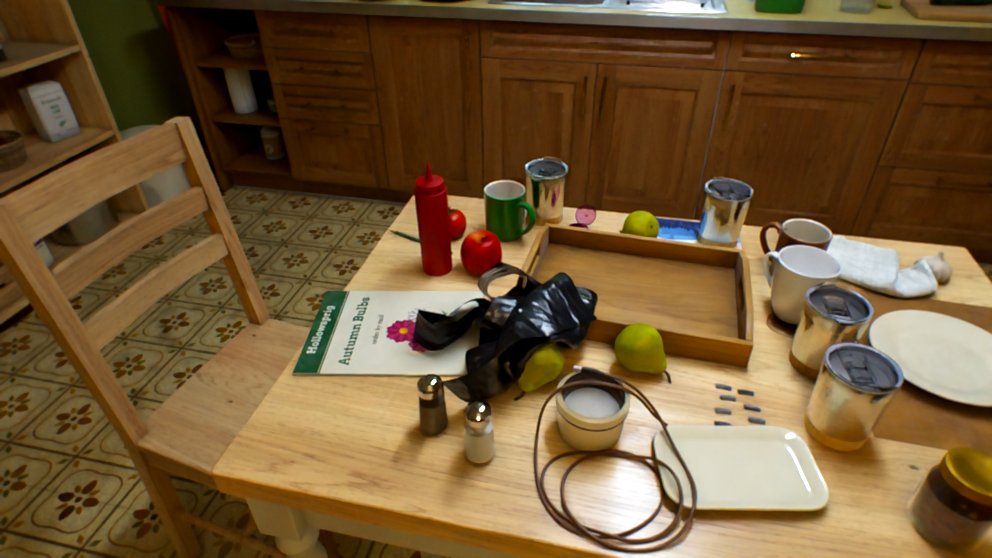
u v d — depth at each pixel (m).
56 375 1.929
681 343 0.877
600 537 0.654
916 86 2.020
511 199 1.102
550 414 0.803
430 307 0.986
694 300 0.989
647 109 2.268
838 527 0.665
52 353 2.015
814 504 0.673
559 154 2.453
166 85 2.963
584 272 1.057
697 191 2.408
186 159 1.189
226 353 1.340
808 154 2.229
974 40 1.876
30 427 1.754
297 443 0.767
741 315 0.918
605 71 2.222
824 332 0.804
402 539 0.797
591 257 1.096
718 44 2.084
